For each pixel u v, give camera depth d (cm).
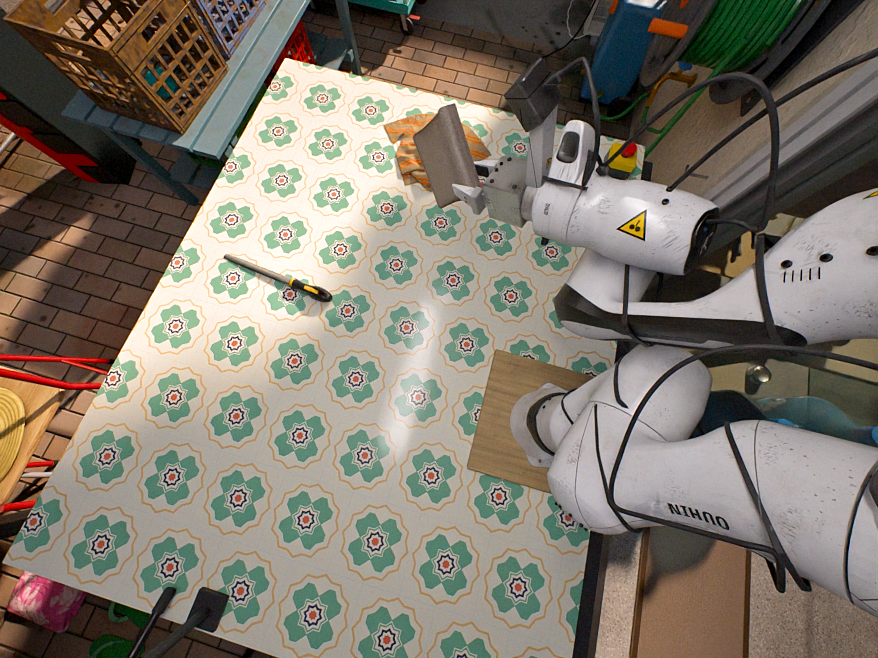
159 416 72.2
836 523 20.6
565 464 36.9
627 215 32.8
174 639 53.6
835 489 21.2
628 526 32.5
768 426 26.9
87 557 64.8
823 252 22.9
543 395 66.0
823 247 23.0
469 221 87.1
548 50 202.9
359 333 78.3
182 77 117.6
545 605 64.6
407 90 98.5
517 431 69.2
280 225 85.4
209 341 76.9
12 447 92.7
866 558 19.4
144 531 66.3
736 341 27.8
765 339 26.1
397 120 95.1
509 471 69.5
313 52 172.7
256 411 73.0
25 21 91.1
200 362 75.5
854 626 126.5
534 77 29.6
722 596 127.6
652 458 30.7
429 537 67.2
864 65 67.0
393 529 67.5
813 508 21.6
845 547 20.3
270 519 67.4
